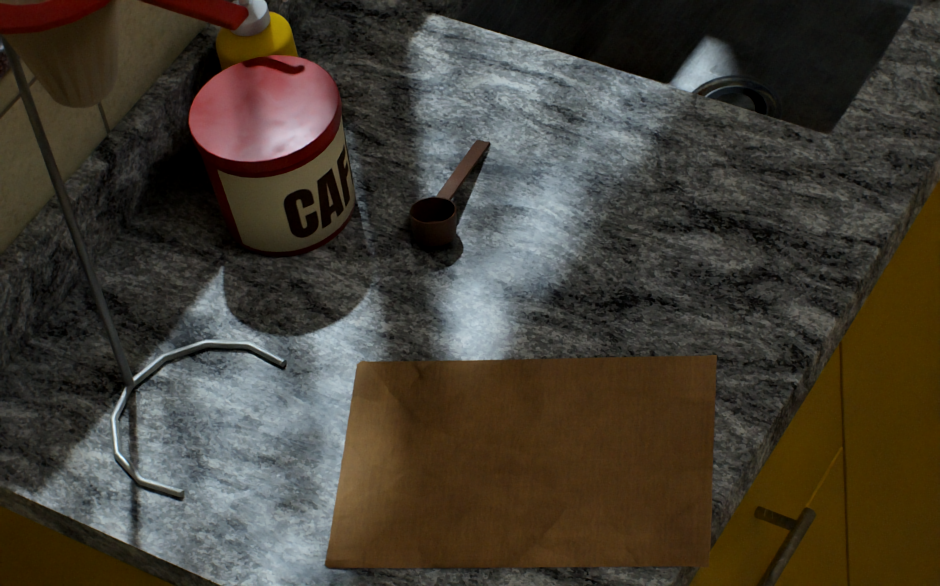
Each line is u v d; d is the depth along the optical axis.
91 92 1.554
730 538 1.814
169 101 1.955
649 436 1.751
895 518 2.196
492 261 1.883
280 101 1.869
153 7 1.935
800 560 1.984
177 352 1.856
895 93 1.946
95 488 1.786
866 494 2.091
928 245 2.024
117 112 1.937
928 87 1.946
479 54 2.038
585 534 1.701
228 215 1.904
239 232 1.908
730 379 1.777
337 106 1.857
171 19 1.961
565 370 1.800
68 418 1.834
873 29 2.333
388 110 2.008
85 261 1.741
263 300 1.887
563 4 2.280
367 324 1.857
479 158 1.948
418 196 1.939
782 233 1.863
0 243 1.857
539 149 1.956
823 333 1.794
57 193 1.692
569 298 1.848
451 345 1.833
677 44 2.354
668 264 1.858
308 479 1.766
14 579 1.958
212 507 1.761
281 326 1.867
